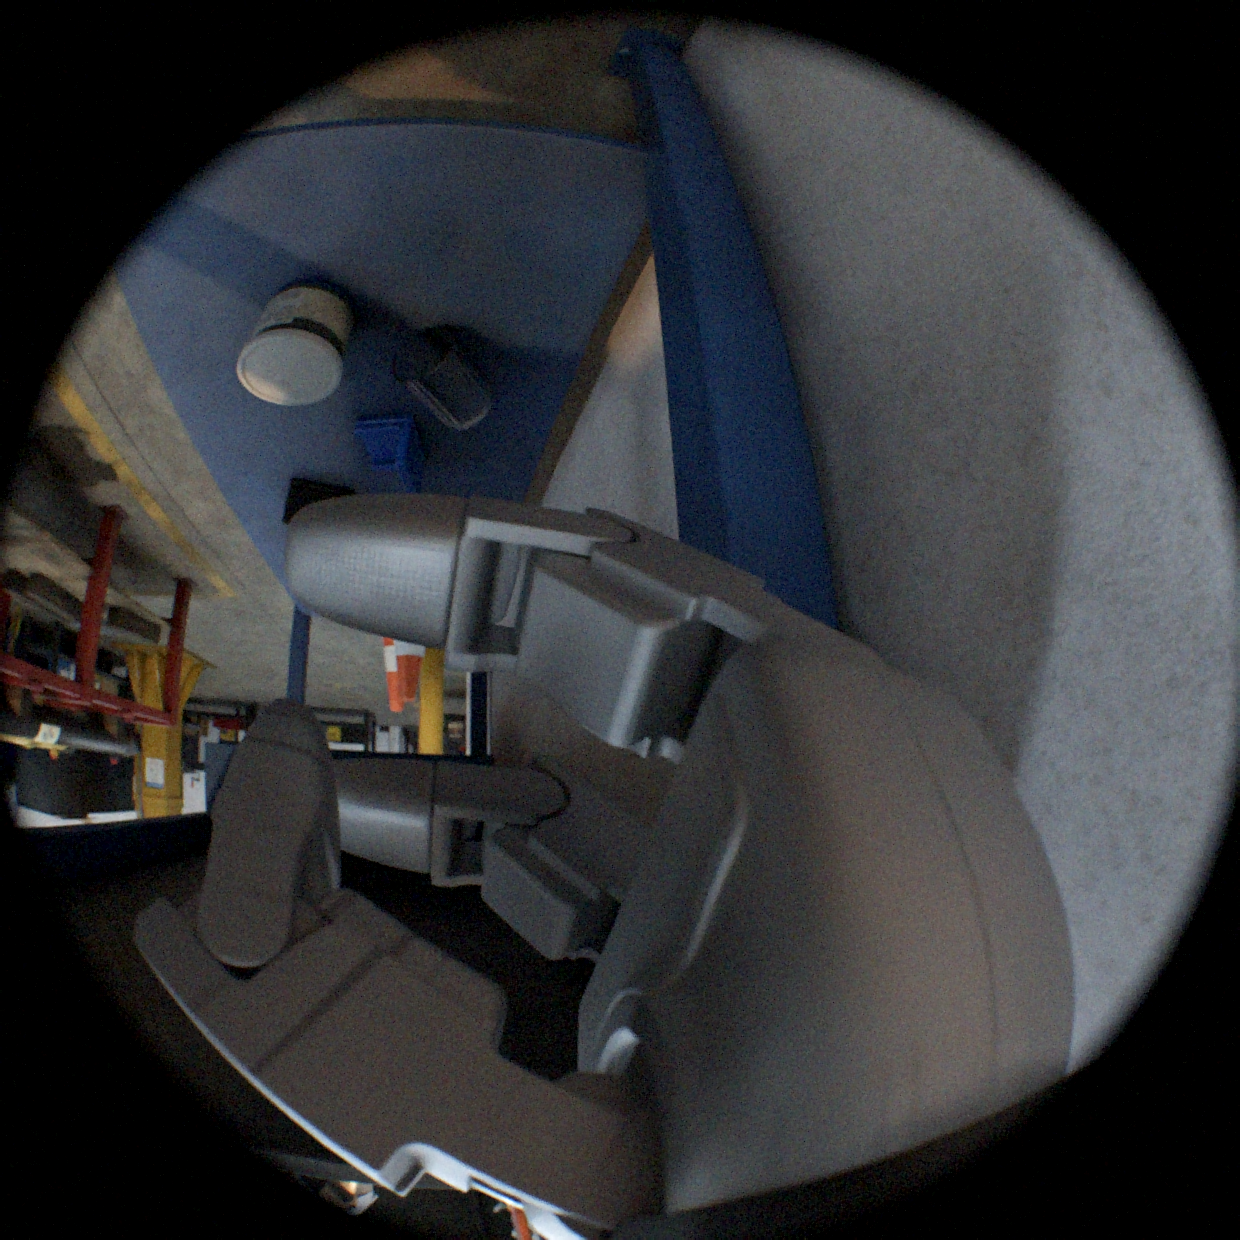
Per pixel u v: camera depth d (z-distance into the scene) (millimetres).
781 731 50
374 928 52
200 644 2906
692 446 219
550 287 423
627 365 482
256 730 72
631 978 57
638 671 76
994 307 125
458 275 396
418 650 1934
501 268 394
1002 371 128
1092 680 105
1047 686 119
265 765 66
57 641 2120
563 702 85
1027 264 107
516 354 510
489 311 446
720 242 233
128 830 399
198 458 1071
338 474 700
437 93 384
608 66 374
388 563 83
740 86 253
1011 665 132
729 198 250
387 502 87
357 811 105
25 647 1987
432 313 438
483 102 413
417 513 85
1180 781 75
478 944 381
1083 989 85
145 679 2961
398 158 262
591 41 334
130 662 2968
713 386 205
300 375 394
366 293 396
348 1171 97
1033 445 121
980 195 114
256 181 237
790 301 236
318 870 64
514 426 637
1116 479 95
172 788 2978
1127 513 93
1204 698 71
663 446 392
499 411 605
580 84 401
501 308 443
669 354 245
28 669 770
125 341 617
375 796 107
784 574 192
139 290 287
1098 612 104
